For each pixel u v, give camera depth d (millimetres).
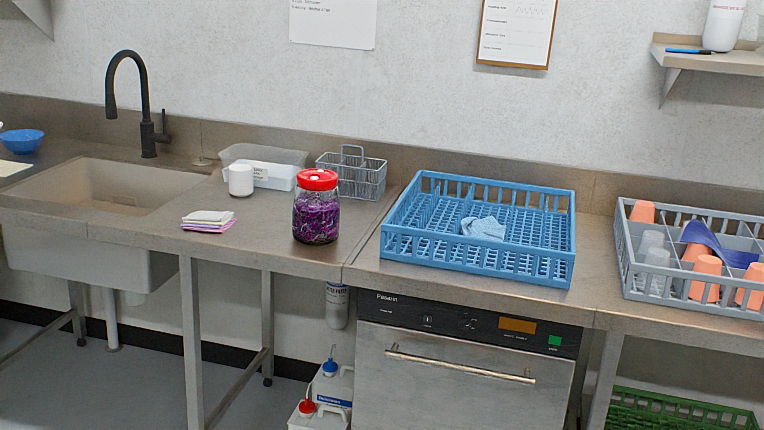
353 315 2650
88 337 3018
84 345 2954
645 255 1792
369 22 2238
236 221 2017
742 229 2150
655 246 1898
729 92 2046
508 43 2132
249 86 2424
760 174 2104
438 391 1922
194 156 2550
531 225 2095
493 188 2305
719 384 2376
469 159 2291
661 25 2030
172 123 2524
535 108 2204
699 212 2072
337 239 1942
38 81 2634
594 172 2203
